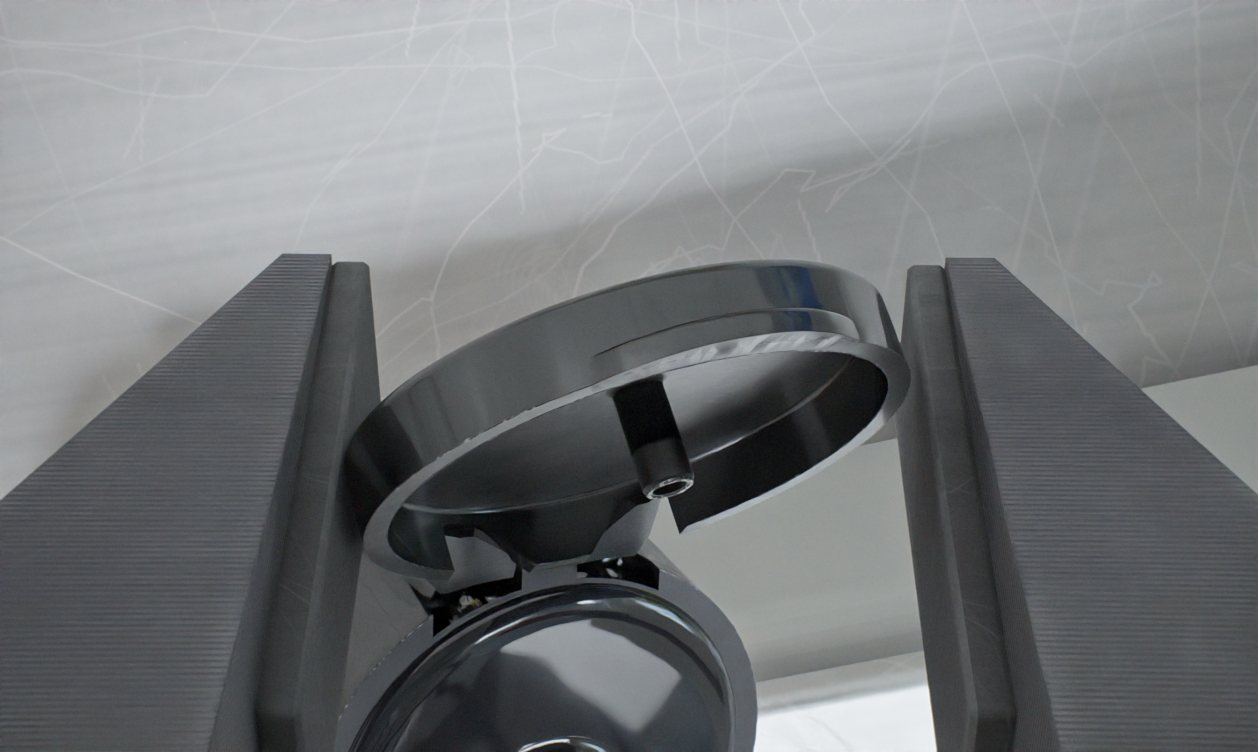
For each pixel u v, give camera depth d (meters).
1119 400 0.114
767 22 0.243
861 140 0.246
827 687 0.196
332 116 0.250
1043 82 0.243
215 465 0.108
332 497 0.112
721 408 0.125
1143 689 0.095
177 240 0.255
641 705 0.137
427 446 0.108
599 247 0.251
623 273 0.252
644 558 0.135
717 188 0.249
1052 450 0.110
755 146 0.247
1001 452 0.110
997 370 0.116
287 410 0.112
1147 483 0.108
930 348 0.121
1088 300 0.248
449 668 0.130
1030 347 0.118
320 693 0.108
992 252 0.248
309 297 0.122
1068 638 0.098
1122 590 0.101
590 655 0.134
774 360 0.120
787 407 0.128
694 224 0.250
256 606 0.102
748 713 0.142
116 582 0.101
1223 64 0.241
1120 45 0.241
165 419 0.112
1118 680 0.095
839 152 0.246
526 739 0.134
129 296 0.257
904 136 0.245
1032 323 0.120
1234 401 0.232
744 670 0.140
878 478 0.235
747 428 0.129
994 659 0.104
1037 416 0.112
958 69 0.243
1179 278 0.247
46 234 0.256
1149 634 0.098
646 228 0.250
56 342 0.260
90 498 0.106
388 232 0.253
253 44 0.249
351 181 0.252
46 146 0.254
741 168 0.248
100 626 0.098
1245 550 0.103
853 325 0.110
